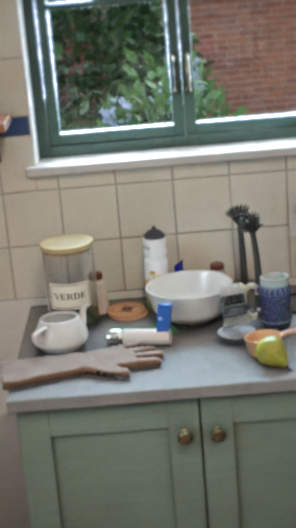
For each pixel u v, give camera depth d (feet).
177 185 9.262
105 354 8.154
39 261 9.466
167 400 7.659
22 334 9.677
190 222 9.364
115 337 8.437
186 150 9.290
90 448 7.872
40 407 7.668
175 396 7.648
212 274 9.032
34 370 7.977
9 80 8.977
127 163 9.116
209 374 7.808
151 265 9.084
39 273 9.500
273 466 7.925
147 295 9.218
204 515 8.018
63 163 9.204
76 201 9.301
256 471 7.937
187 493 7.961
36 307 9.527
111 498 8.000
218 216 9.350
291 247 9.439
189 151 9.239
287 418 7.806
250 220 8.596
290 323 8.514
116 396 7.645
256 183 9.261
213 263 9.151
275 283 8.345
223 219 9.358
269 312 8.426
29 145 9.148
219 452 7.859
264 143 9.295
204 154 9.101
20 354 8.491
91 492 7.983
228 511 8.009
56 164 9.189
